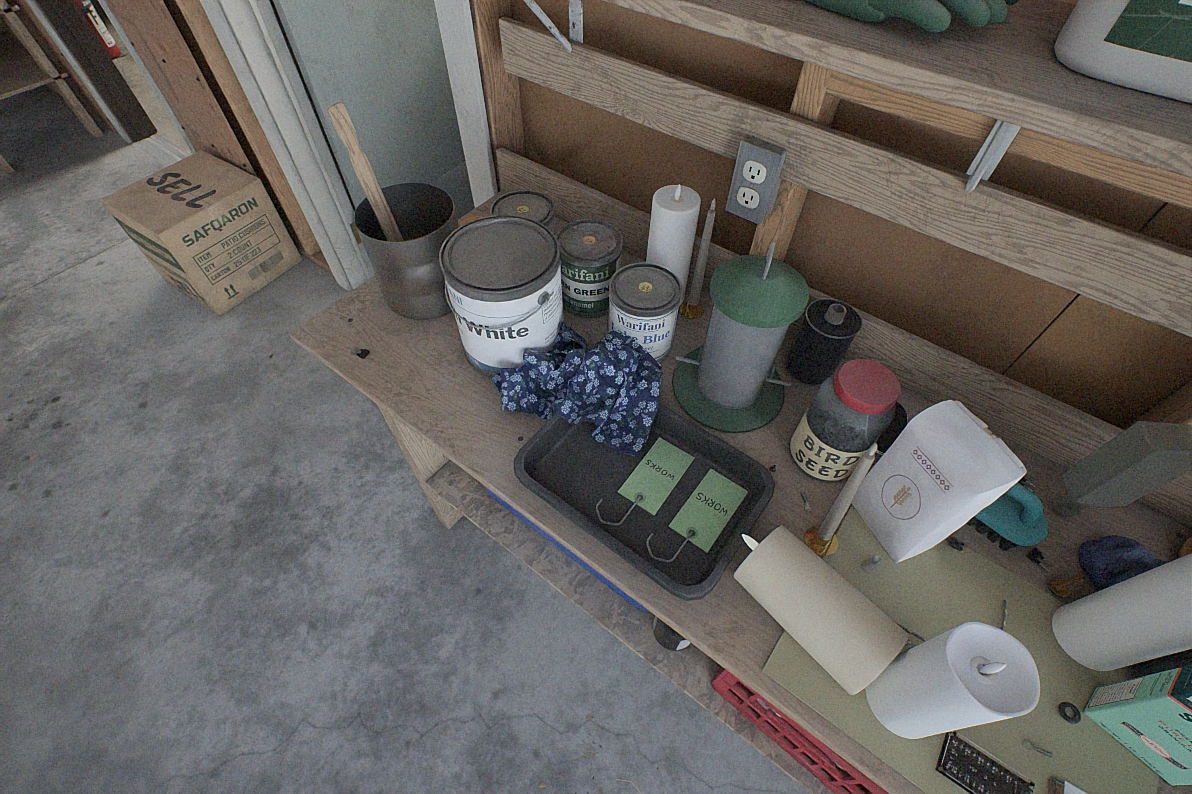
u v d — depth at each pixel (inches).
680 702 54.46
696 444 31.29
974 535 28.99
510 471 31.04
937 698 19.75
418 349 36.30
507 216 32.52
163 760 51.41
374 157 77.29
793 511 29.72
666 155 39.66
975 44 18.08
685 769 51.24
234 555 62.87
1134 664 24.78
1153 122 15.22
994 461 22.13
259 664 56.24
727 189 38.38
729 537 28.19
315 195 74.91
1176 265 22.63
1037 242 25.14
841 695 24.47
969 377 31.39
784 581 24.18
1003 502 28.33
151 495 67.17
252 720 53.34
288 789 50.18
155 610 59.29
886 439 31.40
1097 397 32.15
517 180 44.63
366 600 60.03
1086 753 23.24
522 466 29.44
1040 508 26.71
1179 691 20.19
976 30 18.73
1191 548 27.46
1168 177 21.78
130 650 56.94
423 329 37.35
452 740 52.48
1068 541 28.82
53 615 58.92
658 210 32.68
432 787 50.33
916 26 18.89
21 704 54.03
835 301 32.40
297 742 52.31
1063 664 25.26
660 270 33.72
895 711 22.44
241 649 57.06
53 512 65.81
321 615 59.08
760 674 25.04
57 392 76.17
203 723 53.17
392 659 56.59
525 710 53.98
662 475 30.68
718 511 29.43
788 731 39.03
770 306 26.41
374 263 34.83
